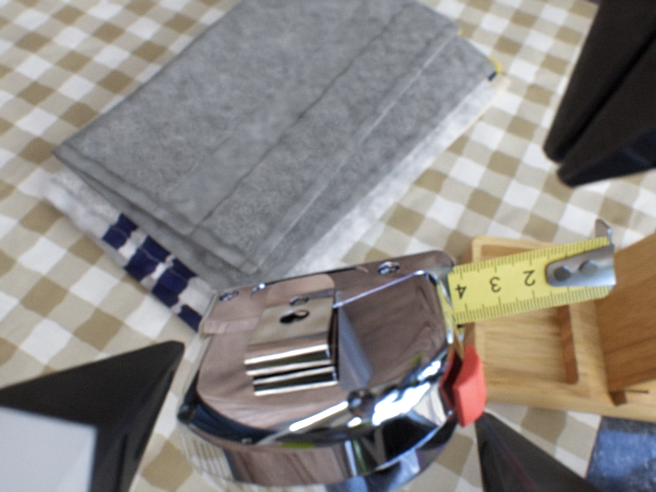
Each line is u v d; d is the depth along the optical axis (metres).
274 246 0.313
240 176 0.335
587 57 0.099
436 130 0.385
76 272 0.327
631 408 0.283
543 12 0.475
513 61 0.441
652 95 0.084
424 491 0.276
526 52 0.447
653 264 0.287
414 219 0.359
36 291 0.320
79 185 0.338
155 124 0.352
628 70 0.092
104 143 0.342
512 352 0.302
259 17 0.403
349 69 0.387
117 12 0.446
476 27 0.460
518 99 0.420
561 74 0.436
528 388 0.279
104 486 0.092
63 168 0.342
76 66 0.413
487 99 0.406
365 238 0.349
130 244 0.322
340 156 0.347
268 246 0.311
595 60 0.097
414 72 0.388
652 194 0.379
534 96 0.422
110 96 0.400
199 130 0.352
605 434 0.295
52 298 0.318
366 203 0.349
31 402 0.096
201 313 0.306
